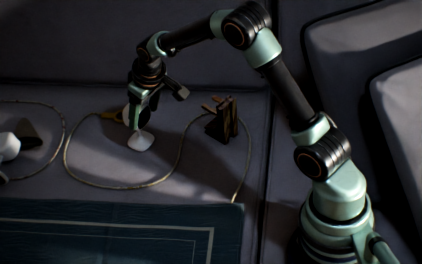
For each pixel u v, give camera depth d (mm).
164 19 1819
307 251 1487
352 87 1564
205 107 1779
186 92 1614
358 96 1570
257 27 1293
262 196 1737
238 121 1866
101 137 1858
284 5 1762
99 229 1672
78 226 1681
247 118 1871
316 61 1568
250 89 1921
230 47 1843
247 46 1301
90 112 1919
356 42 1554
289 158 1777
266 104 1908
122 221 1683
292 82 1331
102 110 1921
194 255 1611
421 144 1483
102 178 1771
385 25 1568
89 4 1820
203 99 1925
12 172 1798
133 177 1767
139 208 1703
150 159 1801
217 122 1832
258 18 1294
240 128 1850
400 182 1524
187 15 1805
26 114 1925
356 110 1578
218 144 1820
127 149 1827
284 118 1864
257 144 1815
